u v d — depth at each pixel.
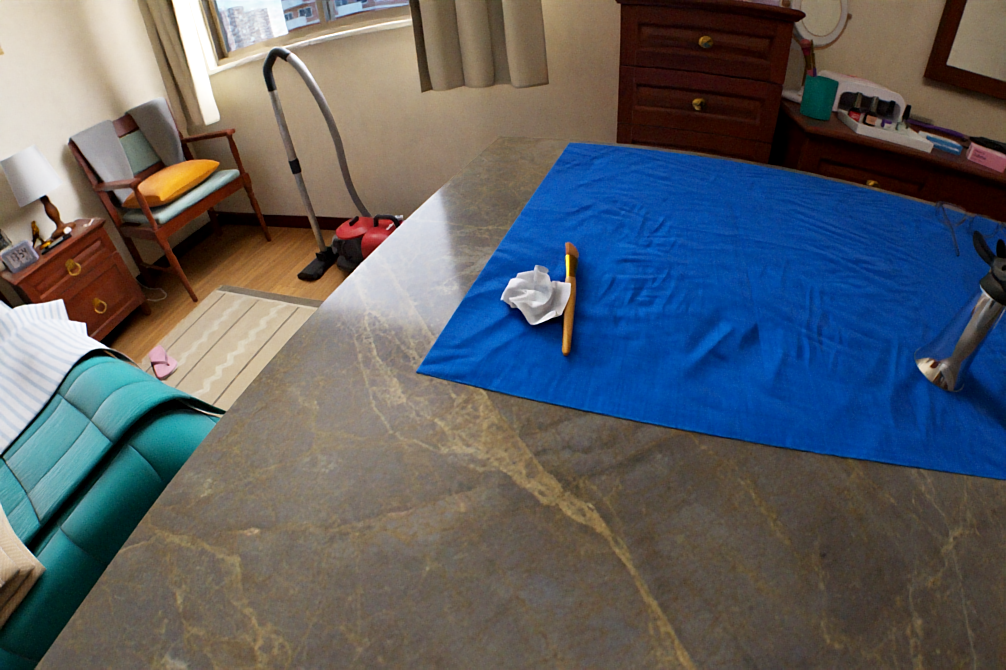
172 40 1.326
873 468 0.234
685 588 0.202
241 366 1.371
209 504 0.256
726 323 0.361
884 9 0.757
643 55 0.835
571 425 0.297
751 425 0.278
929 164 0.631
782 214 0.517
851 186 0.599
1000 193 0.585
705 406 0.296
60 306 0.881
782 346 0.333
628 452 0.276
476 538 0.239
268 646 0.185
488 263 0.460
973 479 0.205
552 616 0.200
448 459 0.283
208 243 2.222
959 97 0.793
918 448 0.235
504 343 0.364
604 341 0.357
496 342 0.366
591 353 0.347
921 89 0.840
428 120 1.544
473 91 1.410
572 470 0.270
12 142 1.097
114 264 1.455
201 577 0.214
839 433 0.260
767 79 0.763
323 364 0.362
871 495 0.219
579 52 1.203
